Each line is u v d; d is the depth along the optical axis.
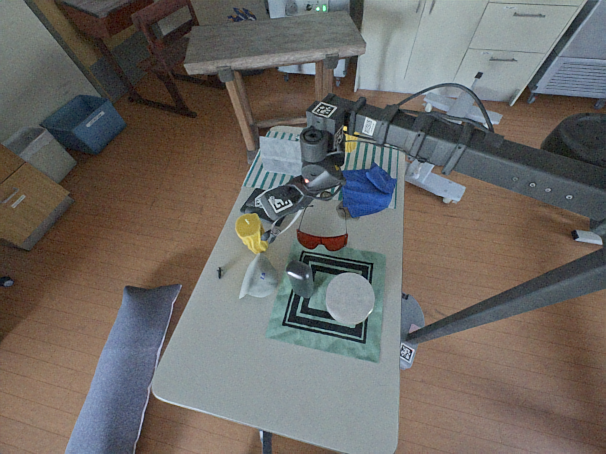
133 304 1.250
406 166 1.664
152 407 1.119
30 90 1.824
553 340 1.217
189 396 0.529
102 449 0.957
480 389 1.120
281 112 2.272
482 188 1.734
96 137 1.995
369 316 0.604
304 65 2.338
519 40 1.828
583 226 1.551
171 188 1.816
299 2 1.911
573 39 1.786
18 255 1.555
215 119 2.244
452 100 2.045
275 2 1.971
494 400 1.098
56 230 1.648
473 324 0.637
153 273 1.465
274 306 0.624
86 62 2.144
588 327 1.244
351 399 0.518
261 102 2.365
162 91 2.517
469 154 0.335
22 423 1.102
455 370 1.162
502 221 1.587
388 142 0.393
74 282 1.449
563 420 1.055
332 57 1.370
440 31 1.881
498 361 1.177
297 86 2.496
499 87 2.118
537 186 0.320
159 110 2.343
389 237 0.720
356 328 0.591
